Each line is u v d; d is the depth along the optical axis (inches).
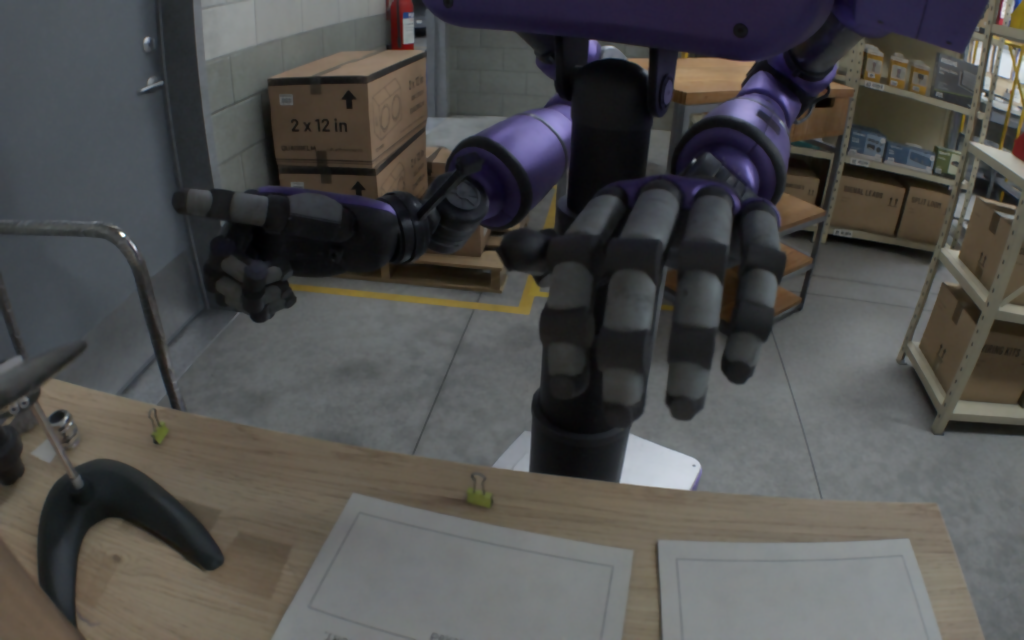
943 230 72.65
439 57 187.96
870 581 14.81
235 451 18.91
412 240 28.18
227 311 92.00
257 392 75.72
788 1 18.76
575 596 14.98
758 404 76.74
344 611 14.22
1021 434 69.63
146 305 34.48
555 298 13.73
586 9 23.10
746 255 13.62
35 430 18.52
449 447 69.11
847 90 76.16
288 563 15.40
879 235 119.21
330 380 78.61
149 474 17.58
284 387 76.90
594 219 14.88
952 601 13.80
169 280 82.03
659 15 21.69
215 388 75.87
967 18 15.76
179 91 72.81
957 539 55.31
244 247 24.74
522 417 73.92
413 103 105.11
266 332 87.60
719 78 67.26
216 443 19.14
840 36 26.19
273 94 87.05
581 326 13.36
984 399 70.07
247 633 13.33
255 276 22.59
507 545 16.37
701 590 15.06
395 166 101.07
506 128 32.64
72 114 56.02
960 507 59.36
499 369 81.95
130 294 73.35
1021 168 56.96
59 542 13.95
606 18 22.87
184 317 86.90
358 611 14.26
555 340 13.60
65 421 17.51
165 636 12.76
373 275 101.98
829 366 84.21
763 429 72.59
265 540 15.98
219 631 13.23
